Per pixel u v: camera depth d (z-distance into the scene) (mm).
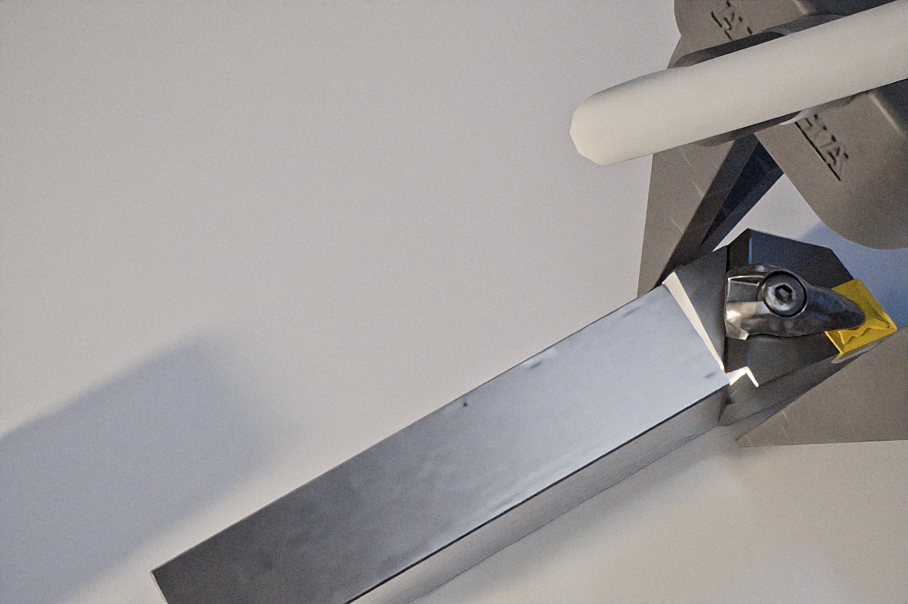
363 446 403
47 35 443
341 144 429
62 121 434
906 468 397
